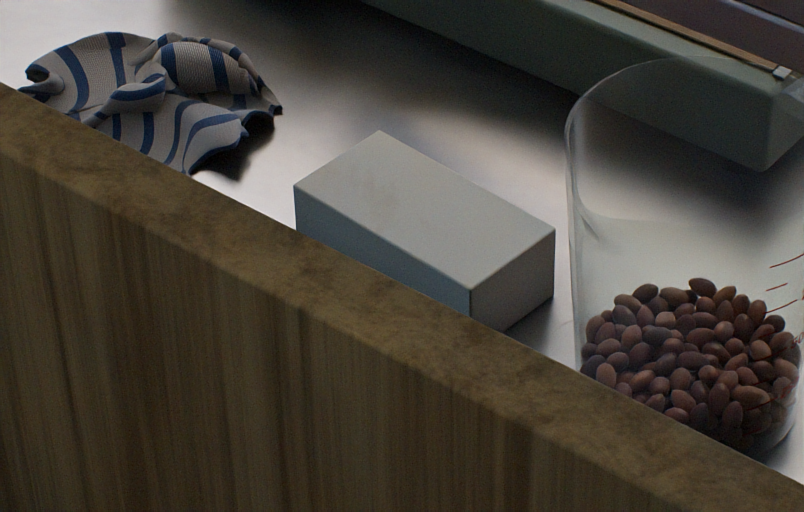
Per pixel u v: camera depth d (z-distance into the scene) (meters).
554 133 1.162
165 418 0.942
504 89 1.193
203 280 0.867
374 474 0.862
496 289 1.020
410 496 0.854
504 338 0.817
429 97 1.189
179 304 0.887
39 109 0.933
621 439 0.775
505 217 1.042
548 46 1.167
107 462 0.997
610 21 1.139
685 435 0.776
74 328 0.952
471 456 0.814
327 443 0.871
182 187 0.890
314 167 1.144
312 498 0.900
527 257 1.028
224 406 0.906
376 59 1.217
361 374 0.831
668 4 0.772
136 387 0.944
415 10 1.219
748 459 0.766
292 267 0.851
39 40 1.239
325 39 1.233
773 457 0.976
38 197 0.914
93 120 1.157
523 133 1.162
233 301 0.861
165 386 0.928
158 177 0.896
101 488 1.014
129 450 0.978
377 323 0.825
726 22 0.759
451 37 1.212
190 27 1.245
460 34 1.206
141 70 1.201
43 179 0.904
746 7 0.751
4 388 1.023
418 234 1.034
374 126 1.170
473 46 1.205
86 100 1.183
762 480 0.758
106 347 0.943
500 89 1.193
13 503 1.082
